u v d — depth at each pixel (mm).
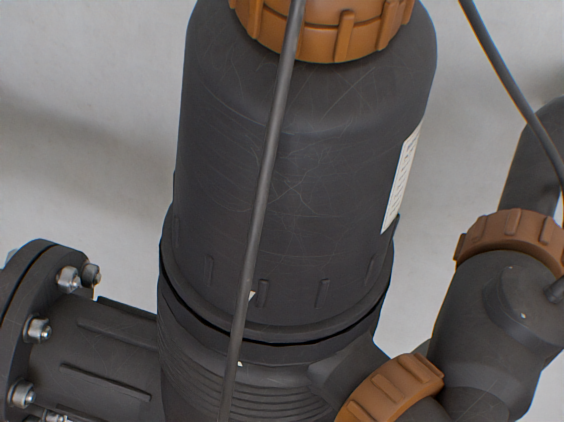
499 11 946
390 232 684
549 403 1405
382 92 553
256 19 534
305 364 734
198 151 608
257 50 553
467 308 763
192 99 589
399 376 716
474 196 1134
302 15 495
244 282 575
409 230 1212
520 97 761
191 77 580
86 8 1109
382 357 746
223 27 566
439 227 1191
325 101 546
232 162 587
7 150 1357
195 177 627
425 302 1312
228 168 593
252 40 556
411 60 565
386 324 1379
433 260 1241
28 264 928
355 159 573
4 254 1573
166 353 807
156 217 1360
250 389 763
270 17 530
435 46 584
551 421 1439
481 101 1029
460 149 1086
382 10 528
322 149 560
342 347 737
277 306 681
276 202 597
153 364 930
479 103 1031
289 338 701
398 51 562
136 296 1539
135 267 1475
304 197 591
